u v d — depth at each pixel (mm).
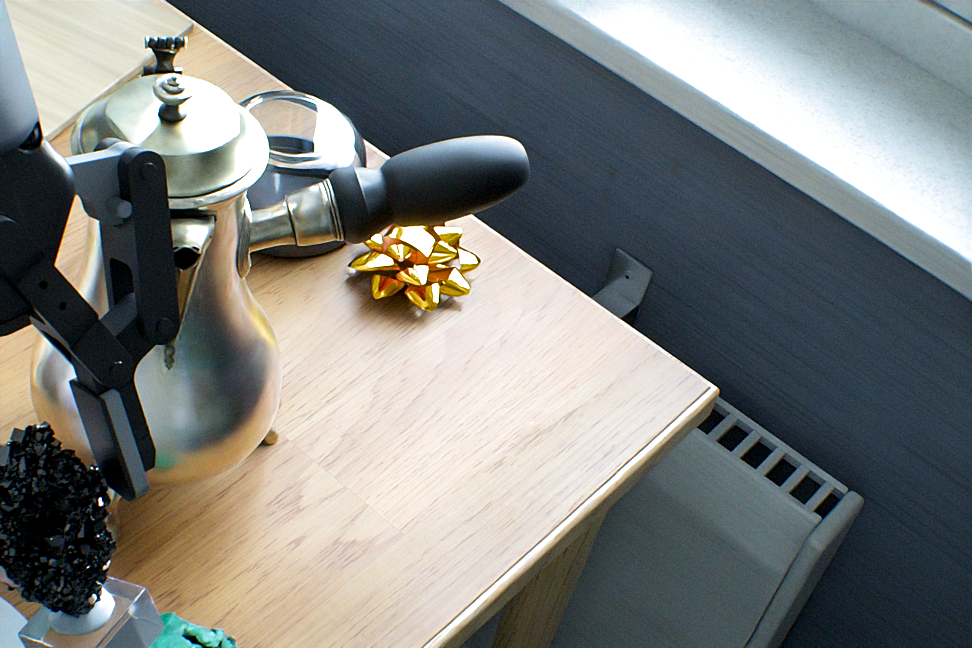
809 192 997
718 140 1064
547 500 867
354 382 903
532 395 924
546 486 874
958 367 1020
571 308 987
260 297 938
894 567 1143
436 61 1210
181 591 774
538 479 877
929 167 1009
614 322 985
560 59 1124
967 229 967
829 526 1060
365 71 1270
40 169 408
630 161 1127
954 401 1036
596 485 882
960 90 1092
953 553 1099
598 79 1110
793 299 1087
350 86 1291
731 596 1132
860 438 1106
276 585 789
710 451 1099
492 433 895
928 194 986
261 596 782
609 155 1137
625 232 1164
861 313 1053
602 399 933
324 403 886
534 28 1126
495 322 963
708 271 1127
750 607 1124
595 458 897
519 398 920
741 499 1093
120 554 783
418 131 1262
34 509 441
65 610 464
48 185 411
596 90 1116
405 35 1219
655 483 1129
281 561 800
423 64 1221
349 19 1253
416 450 874
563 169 1175
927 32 1087
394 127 1279
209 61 1102
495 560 829
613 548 1196
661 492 1129
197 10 1379
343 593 793
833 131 1017
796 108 1028
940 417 1050
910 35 1097
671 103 1037
